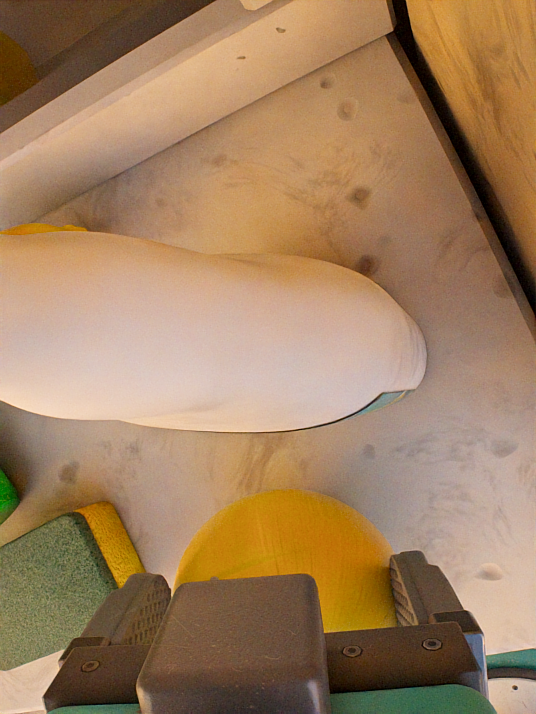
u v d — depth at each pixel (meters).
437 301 0.235
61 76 0.246
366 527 0.199
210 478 0.271
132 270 0.092
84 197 0.307
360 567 0.181
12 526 0.317
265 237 0.265
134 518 0.287
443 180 0.235
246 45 0.226
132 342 0.090
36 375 0.082
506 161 0.184
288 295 0.115
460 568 0.227
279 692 0.086
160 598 0.186
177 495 0.278
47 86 0.249
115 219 0.298
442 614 0.138
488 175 0.227
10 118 0.257
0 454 0.323
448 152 0.236
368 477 0.243
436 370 0.234
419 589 0.153
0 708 0.317
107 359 0.088
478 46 0.150
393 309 0.145
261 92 0.262
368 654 0.119
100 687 0.117
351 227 0.250
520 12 0.110
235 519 0.196
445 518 0.230
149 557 0.283
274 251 0.263
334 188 0.253
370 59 0.249
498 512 0.223
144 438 0.286
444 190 0.235
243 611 0.107
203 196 0.279
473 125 0.210
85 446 0.300
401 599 0.162
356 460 0.245
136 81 0.231
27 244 0.082
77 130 0.249
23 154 0.255
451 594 0.149
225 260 0.113
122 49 0.234
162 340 0.093
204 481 0.272
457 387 0.230
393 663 0.114
